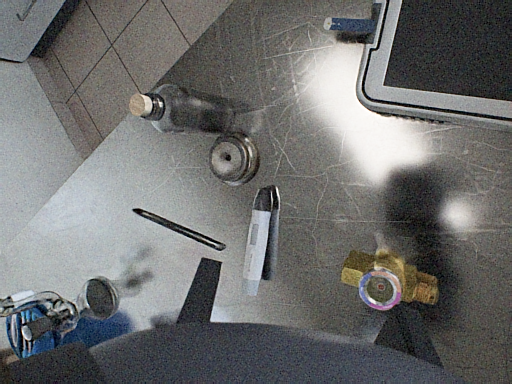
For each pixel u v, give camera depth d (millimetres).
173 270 388
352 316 311
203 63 336
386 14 245
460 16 226
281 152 317
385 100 251
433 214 272
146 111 251
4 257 520
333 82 290
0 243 1118
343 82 286
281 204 324
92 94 1600
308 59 295
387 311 298
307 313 328
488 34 221
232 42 321
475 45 225
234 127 332
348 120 289
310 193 311
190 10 1334
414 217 278
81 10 1558
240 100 326
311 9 288
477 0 221
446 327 280
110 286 433
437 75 236
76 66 1617
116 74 1526
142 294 412
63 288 472
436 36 233
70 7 1545
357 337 312
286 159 316
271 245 334
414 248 282
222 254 358
